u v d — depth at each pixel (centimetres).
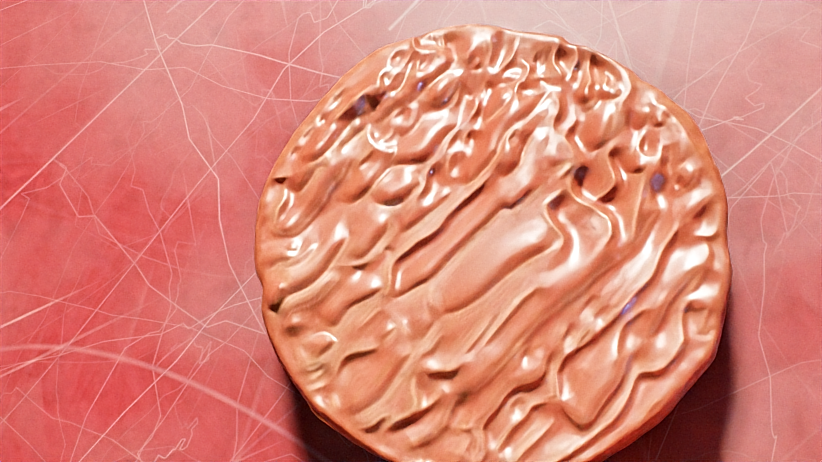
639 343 15.0
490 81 16.4
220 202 18.5
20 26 20.4
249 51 19.1
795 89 16.9
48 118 19.7
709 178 15.3
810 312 15.9
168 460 17.5
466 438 15.1
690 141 15.5
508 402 15.1
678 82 17.3
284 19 19.2
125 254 18.6
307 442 17.1
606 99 15.9
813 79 16.8
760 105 16.9
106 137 19.3
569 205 15.7
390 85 16.5
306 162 16.5
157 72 19.4
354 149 16.4
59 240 19.0
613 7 17.9
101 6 20.1
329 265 16.0
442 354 15.4
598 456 14.8
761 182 16.6
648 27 17.6
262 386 17.5
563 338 15.1
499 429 15.1
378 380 15.4
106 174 19.1
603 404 14.8
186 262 18.3
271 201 16.6
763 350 15.9
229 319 17.9
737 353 16.0
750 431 15.7
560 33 18.0
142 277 18.4
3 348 18.7
